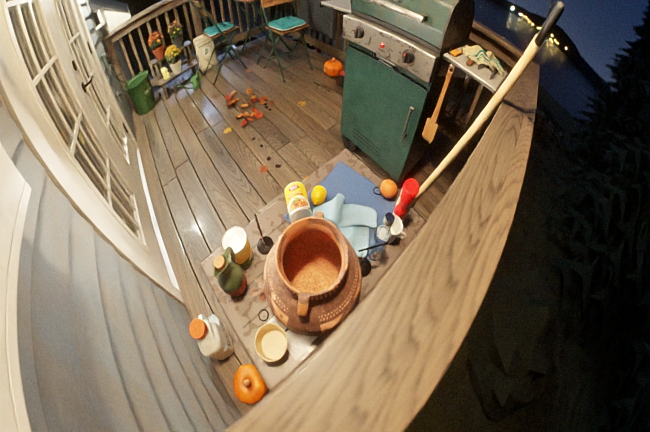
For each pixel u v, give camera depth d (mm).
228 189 1609
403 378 213
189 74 2557
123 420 264
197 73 2370
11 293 92
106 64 1353
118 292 537
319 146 1777
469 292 259
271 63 2548
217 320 1004
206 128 1927
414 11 824
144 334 570
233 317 632
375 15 983
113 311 464
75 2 693
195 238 1369
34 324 160
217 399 784
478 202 333
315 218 557
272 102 2072
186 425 466
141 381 412
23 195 164
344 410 199
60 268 298
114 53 1674
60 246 324
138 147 1853
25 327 131
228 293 613
